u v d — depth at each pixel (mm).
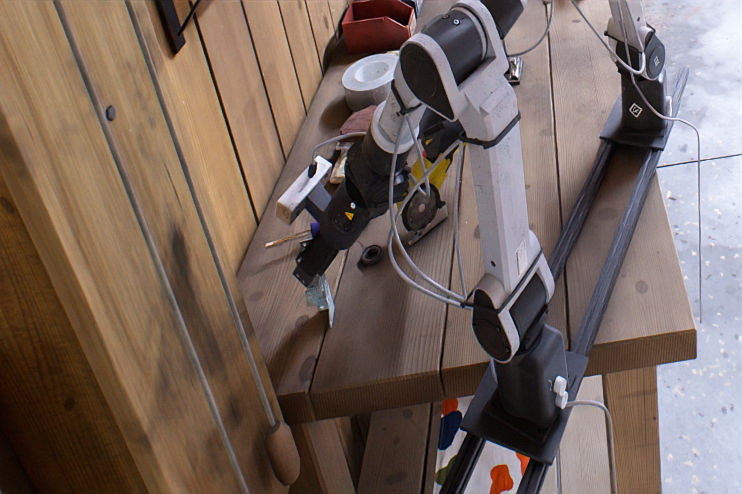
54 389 631
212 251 722
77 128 571
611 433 836
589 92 1432
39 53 537
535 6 1782
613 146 1253
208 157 1070
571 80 1477
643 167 1188
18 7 520
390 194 722
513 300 765
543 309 812
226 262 792
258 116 1255
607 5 1745
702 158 2615
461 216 1166
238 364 797
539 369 780
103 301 583
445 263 1082
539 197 1185
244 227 1165
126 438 619
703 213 2378
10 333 604
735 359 1908
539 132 1337
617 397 1085
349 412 937
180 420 675
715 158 2611
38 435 650
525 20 1724
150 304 646
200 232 743
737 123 2768
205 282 744
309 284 880
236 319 757
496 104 683
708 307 2058
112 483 681
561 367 822
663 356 948
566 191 1190
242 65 1211
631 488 1167
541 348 797
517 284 769
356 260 1107
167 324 669
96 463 669
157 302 656
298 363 957
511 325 757
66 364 622
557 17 1719
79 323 569
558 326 963
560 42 1615
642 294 994
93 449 662
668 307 971
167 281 635
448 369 926
